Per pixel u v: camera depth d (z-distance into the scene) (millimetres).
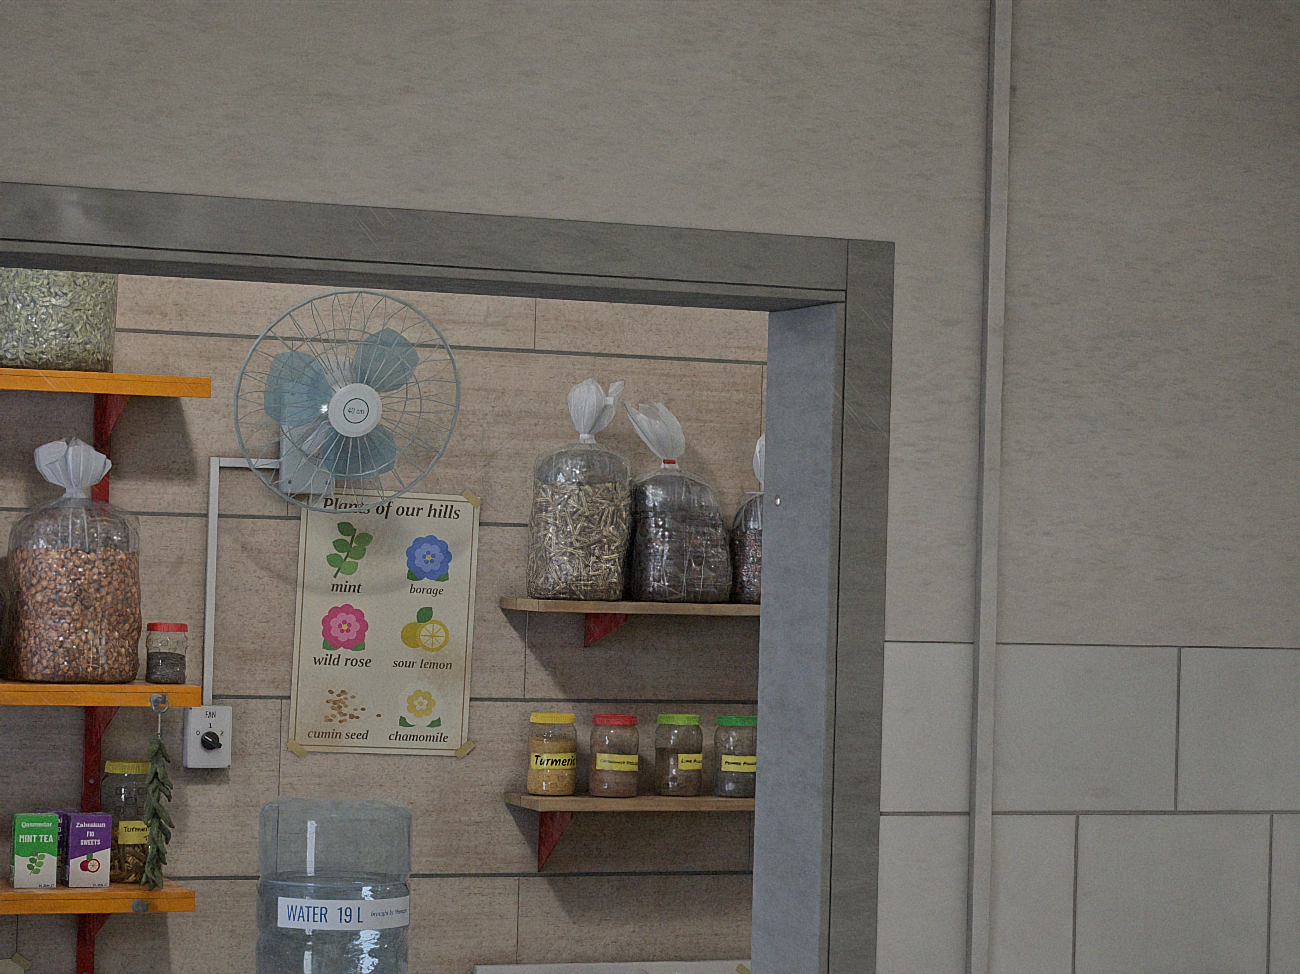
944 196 2830
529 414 6049
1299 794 2956
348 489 5917
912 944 2812
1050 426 2866
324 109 2627
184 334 5813
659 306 6146
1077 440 2876
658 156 2733
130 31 2570
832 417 2787
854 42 2800
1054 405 2868
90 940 5684
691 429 6168
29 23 2540
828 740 2781
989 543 2829
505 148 2683
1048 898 2861
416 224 2651
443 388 5988
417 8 2657
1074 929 2871
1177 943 2908
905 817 2810
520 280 2684
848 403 2791
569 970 6044
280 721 5869
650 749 6130
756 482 6216
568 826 6068
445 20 2665
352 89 2636
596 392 6098
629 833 6113
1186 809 2913
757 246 2762
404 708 5951
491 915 6011
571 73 2705
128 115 2568
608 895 6096
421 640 5964
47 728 5715
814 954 2783
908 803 2812
